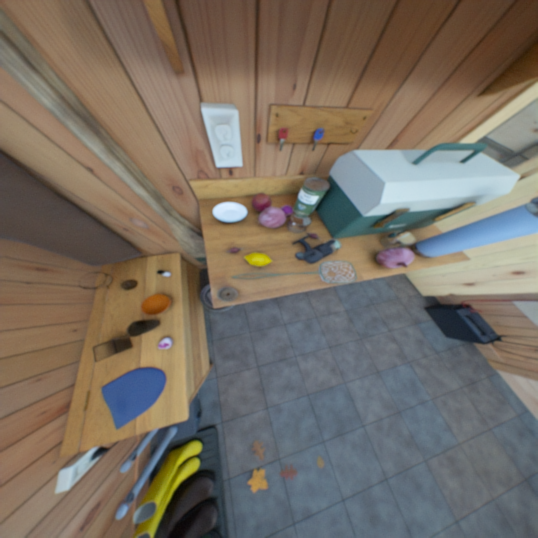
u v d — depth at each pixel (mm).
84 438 479
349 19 202
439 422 920
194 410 781
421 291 1316
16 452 396
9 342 429
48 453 447
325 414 889
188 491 672
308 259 353
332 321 1152
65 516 448
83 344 604
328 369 999
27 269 503
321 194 377
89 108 239
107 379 551
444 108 341
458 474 821
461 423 928
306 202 407
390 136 385
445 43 241
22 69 157
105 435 486
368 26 211
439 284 1179
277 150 366
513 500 794
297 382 950
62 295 578
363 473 791
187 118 274
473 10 214
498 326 1032
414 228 470
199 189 421
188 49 210
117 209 456
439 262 425
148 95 237
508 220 268
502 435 918
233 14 184
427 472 814
